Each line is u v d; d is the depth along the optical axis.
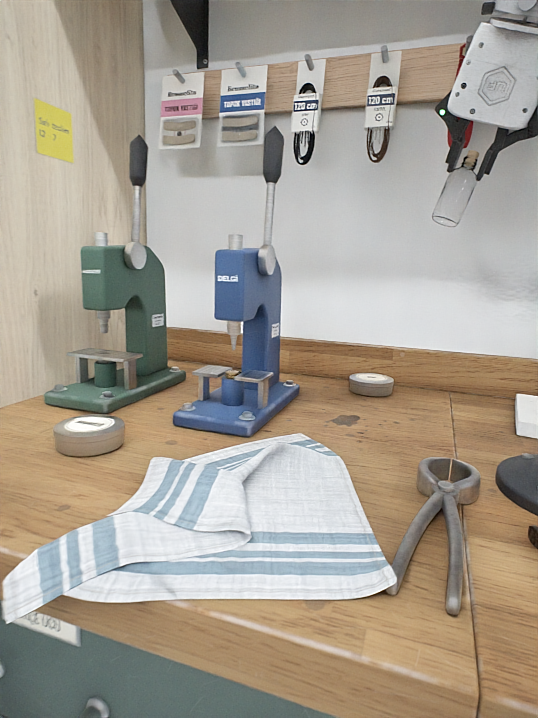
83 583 0.306
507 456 0.540
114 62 0.841
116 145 0.868
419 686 0.245
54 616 0.329
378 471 0.488
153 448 0.526
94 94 0.803
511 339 0.792
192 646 0.292
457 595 0.290
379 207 0.826
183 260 0.971
